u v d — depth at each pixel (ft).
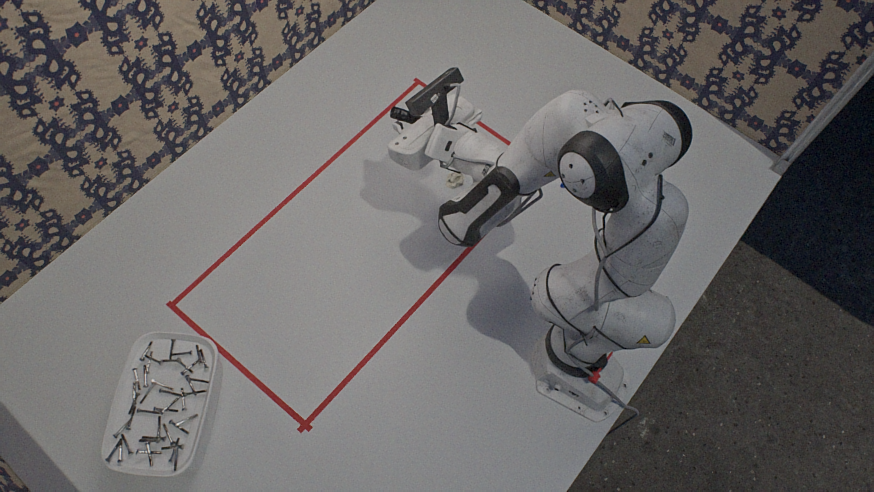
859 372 7.893
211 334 4.731
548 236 5.204
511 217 4.087
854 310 8.274
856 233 8.806
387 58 5.997
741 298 8.296
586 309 3.520
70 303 4.798
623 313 3.573
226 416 4.467
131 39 4.304
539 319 4.878
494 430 4.491
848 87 4.684
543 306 3.658
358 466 4.350
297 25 5.615
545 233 5.215
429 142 3.968
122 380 4.193
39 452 4.305
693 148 5.657
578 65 6.044
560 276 3.624
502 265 5.072
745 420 7.577
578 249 5.160
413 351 4.730
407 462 4.373
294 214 5.212
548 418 4.542
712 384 7.764
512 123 5.706
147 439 4.023
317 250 5.073
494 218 4.071
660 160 2.960
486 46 6.110
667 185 3.014
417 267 5.038
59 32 3.845
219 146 5.486
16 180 4.236
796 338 8.071
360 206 5.267
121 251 5.008
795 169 9.258
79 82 4.177
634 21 5.692
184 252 5.024
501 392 4.615
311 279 4.960
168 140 5.192
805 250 8.654
